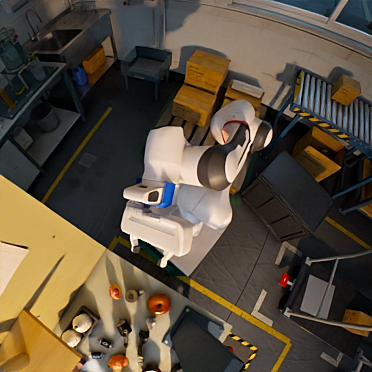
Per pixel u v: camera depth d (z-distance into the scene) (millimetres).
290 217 1120
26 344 482
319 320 759
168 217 408
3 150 1503
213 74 1357
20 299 472
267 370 1142
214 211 580
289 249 1330
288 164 1125
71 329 849
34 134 2175
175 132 368
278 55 1074
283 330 1189
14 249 349
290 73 1124
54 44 1786
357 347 801
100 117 2173
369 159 1075
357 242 1109
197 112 1551
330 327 927
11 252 346
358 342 808
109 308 896
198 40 1430
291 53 985
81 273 824
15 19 1377
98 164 2015
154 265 1639
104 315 893
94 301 922
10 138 1508
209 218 598
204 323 757
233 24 1098
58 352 457
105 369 824
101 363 836
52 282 599
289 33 865
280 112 1423
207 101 1489
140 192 380
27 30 1546
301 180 1071
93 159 2046
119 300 894
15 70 1311
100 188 1942
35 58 1335
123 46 1985
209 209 588
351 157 1216
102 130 2115
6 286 389
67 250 572
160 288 859
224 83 1692
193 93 1548
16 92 1448
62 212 1986
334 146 1141
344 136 823
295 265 1284
